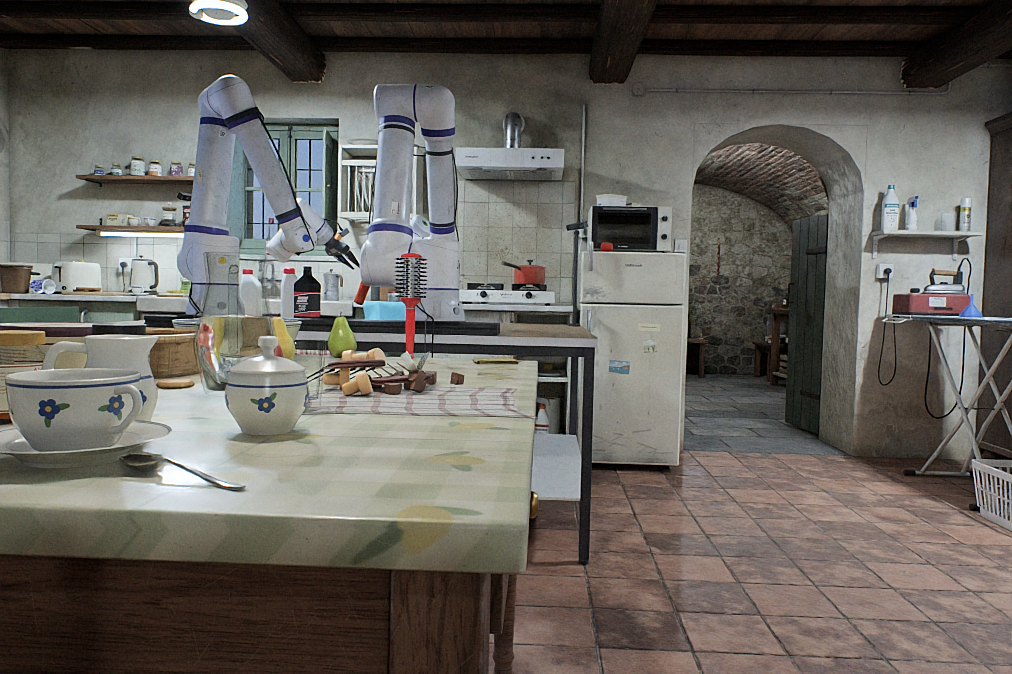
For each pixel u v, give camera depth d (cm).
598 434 398.7
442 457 69.7
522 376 142.9
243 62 458.9
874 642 203.5
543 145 453.5
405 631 54.3
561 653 193.1
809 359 527.6
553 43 437.5
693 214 938.3
